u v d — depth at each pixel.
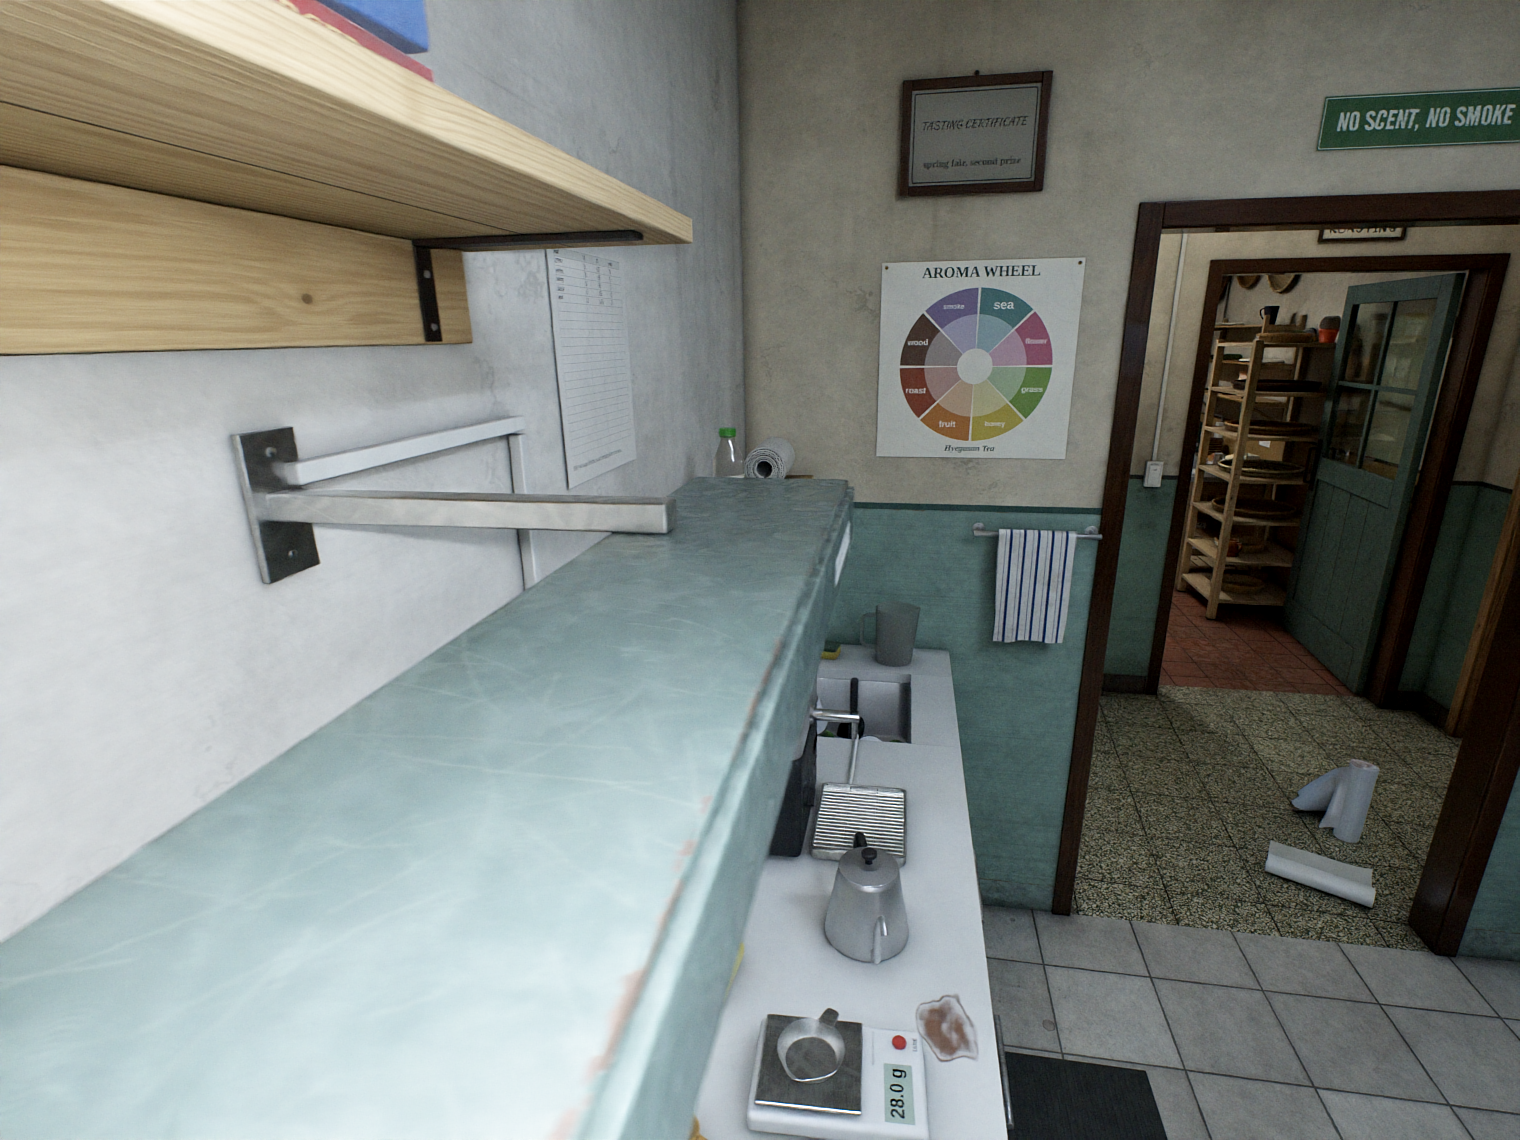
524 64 0.867
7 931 0.390
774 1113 0.878
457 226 0.593
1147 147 1.788
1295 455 5.008
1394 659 3.658
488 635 0.325
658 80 1.315
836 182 1.930
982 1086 0.942
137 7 0.201
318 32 0.263
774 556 0.436
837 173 1.923
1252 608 5.123
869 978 1.104
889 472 2.127
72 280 0.393
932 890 1.278
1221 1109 1.823
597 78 1.066
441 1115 0.123
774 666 0.301
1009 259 1.910
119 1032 0.139
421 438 0.685
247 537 0.527
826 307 2.025
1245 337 5.829
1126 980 2.196
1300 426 4.820
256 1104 0.125
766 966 1.128
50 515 0.402
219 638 0.508
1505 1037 1.991
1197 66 1.724
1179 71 1.732
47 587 0.402
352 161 0.373
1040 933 2.375
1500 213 1.695
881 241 1.953
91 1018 0.142
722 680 0.279
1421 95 1.664
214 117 0.296
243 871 0.181
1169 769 3.254
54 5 0.195
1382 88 1.675
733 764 0.231
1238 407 5.905
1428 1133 1.756
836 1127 0.866
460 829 0.196
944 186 1.871
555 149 0.441
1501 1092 1.847
